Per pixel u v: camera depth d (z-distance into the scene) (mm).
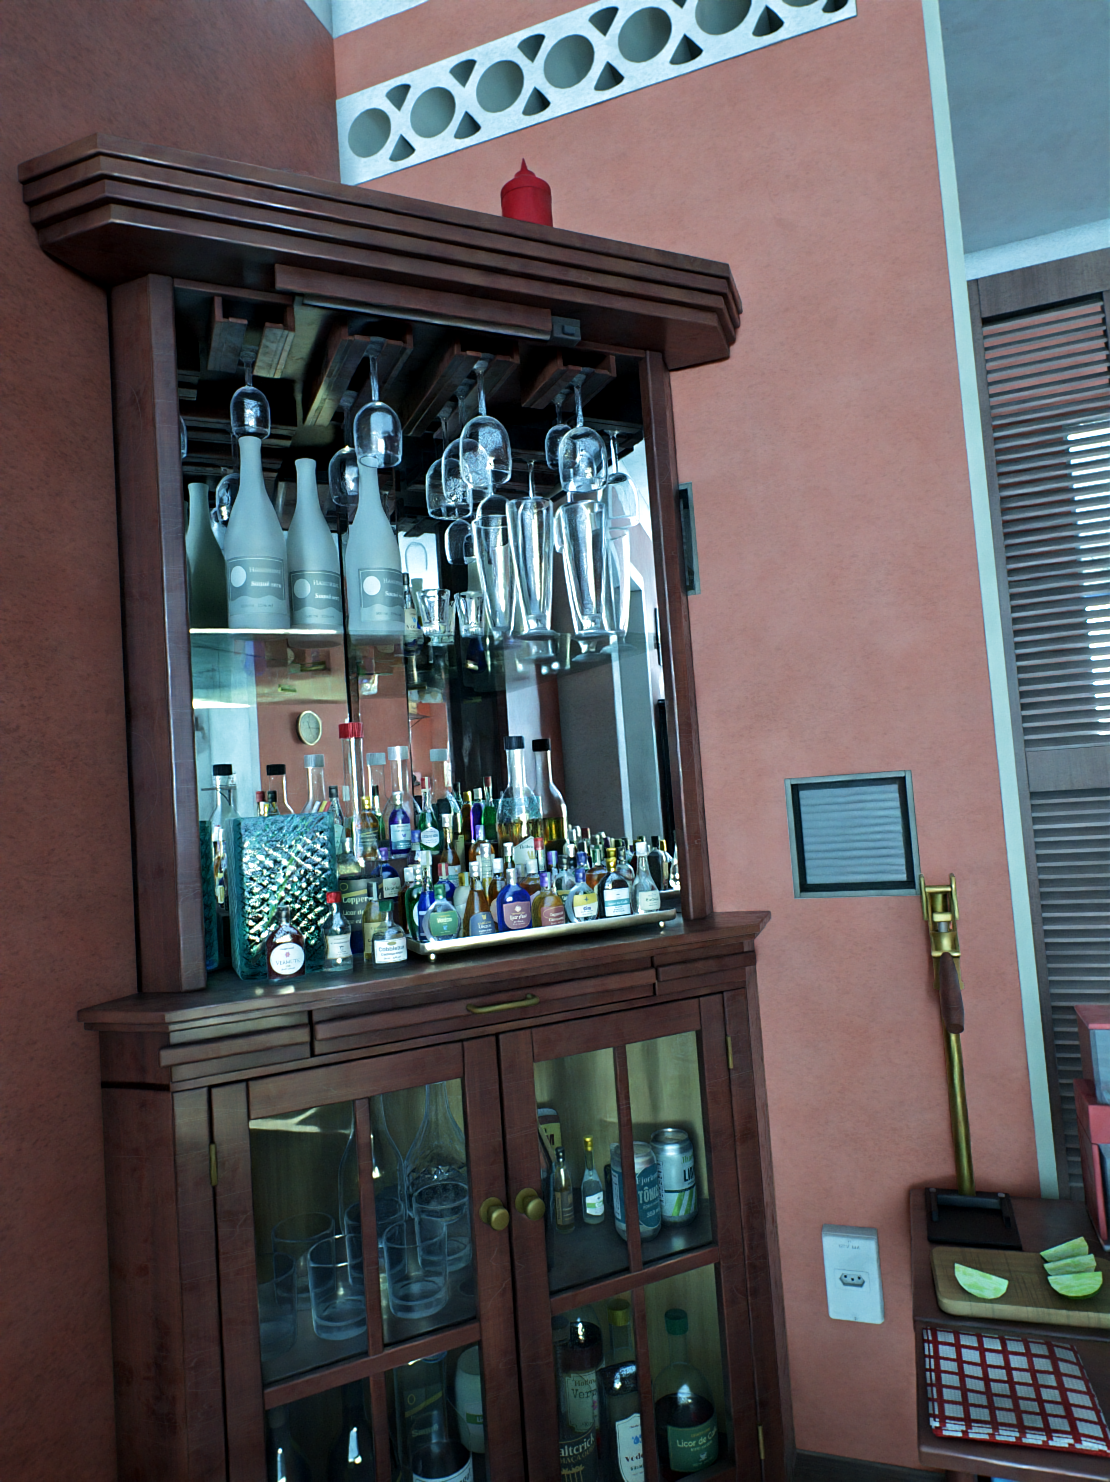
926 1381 924
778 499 1466
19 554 1036
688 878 1395
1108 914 1901
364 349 1289
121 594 1153
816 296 1455
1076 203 2842
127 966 1127
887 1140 1381
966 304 1376
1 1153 954
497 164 1655
